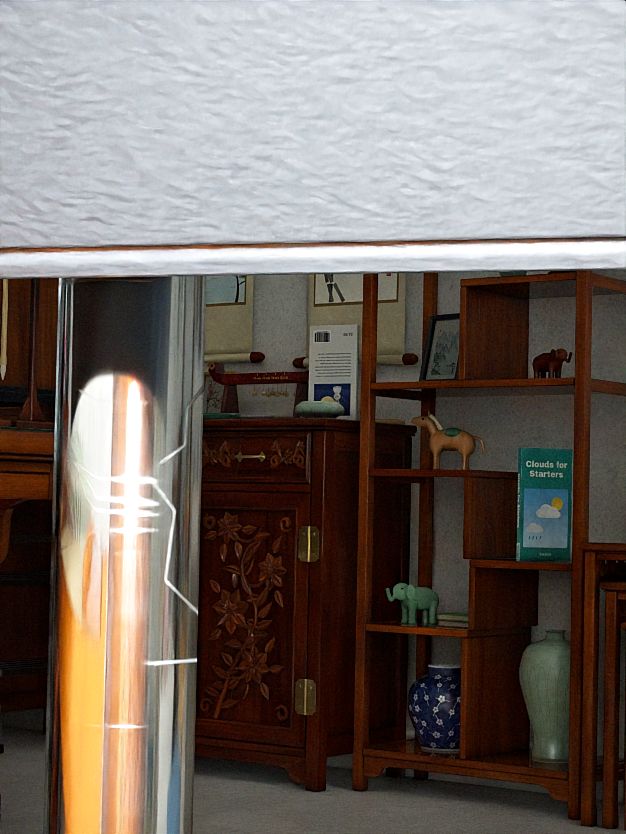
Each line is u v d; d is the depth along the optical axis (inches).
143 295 5.46
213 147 3.38
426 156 3.32
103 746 5.39
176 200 3.56
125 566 5.42
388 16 2.98
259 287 204.91
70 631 5.45
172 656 5.47
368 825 159.58
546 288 174.65
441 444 179.72
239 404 205.73
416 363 192.21
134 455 5.43
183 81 3.21
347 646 182.25
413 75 3.11
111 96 3.28
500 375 179.09
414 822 161.63
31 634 214.91
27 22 3.12
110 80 3.24
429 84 3.13
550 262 3.58
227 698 184.70
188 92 3.24
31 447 148.73
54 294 218.51
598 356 179.85
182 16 3.05
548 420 182.73
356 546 183.65
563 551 172.27
